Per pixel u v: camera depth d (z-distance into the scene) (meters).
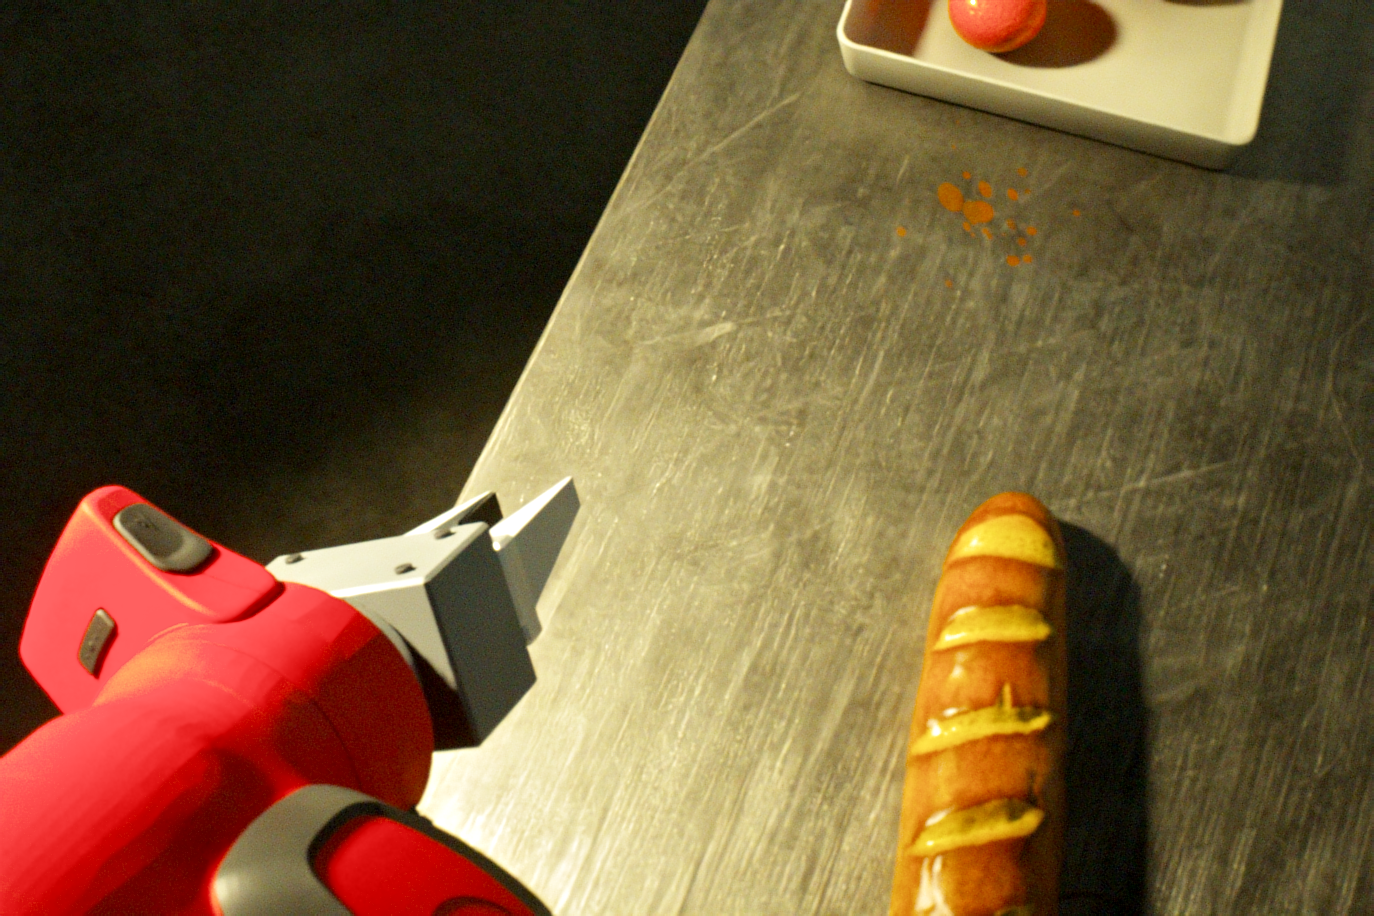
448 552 0.644
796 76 1.250
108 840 0.487
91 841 0.485
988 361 1.119
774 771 0.996
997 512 1.021
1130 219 1.163
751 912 0.956
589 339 1.156
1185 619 1.017
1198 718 0.985
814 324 1.145
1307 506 1.045
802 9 1.280
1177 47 1.228
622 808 0.993
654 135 1.235
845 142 1.217
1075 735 0.988
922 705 0.975
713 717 1.016
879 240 1.173
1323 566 1.024
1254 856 0.941
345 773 0.557
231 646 0.571
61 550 0.625
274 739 0.548
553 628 1.054
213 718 0.544
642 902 0.965
